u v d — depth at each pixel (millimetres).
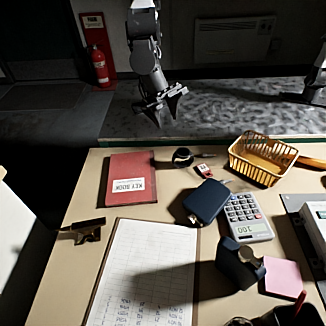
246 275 419
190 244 554
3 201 579
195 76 2746
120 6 2231
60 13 2328
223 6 2212
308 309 395
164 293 483
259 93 977
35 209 1528
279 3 2183
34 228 703
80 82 2801
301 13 2240
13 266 611
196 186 681
